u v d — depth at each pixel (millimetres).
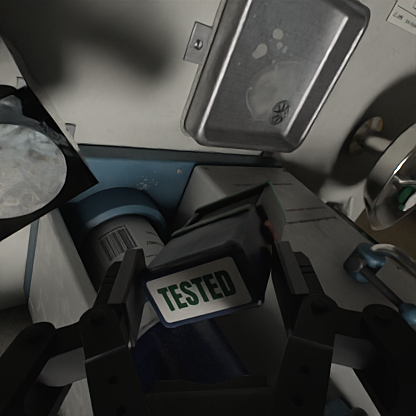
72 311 298
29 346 105
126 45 332
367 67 563
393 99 674
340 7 437
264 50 421
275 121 515
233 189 423
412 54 610
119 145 400
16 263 428
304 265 141
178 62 374
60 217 343
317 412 78
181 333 296
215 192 411
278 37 420
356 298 335
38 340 107
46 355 104
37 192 210
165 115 408
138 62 350
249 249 134
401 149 544
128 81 357
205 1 347
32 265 407
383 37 536
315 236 405
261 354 369
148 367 288
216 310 136
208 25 365
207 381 270
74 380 114
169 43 355
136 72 355
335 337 111
